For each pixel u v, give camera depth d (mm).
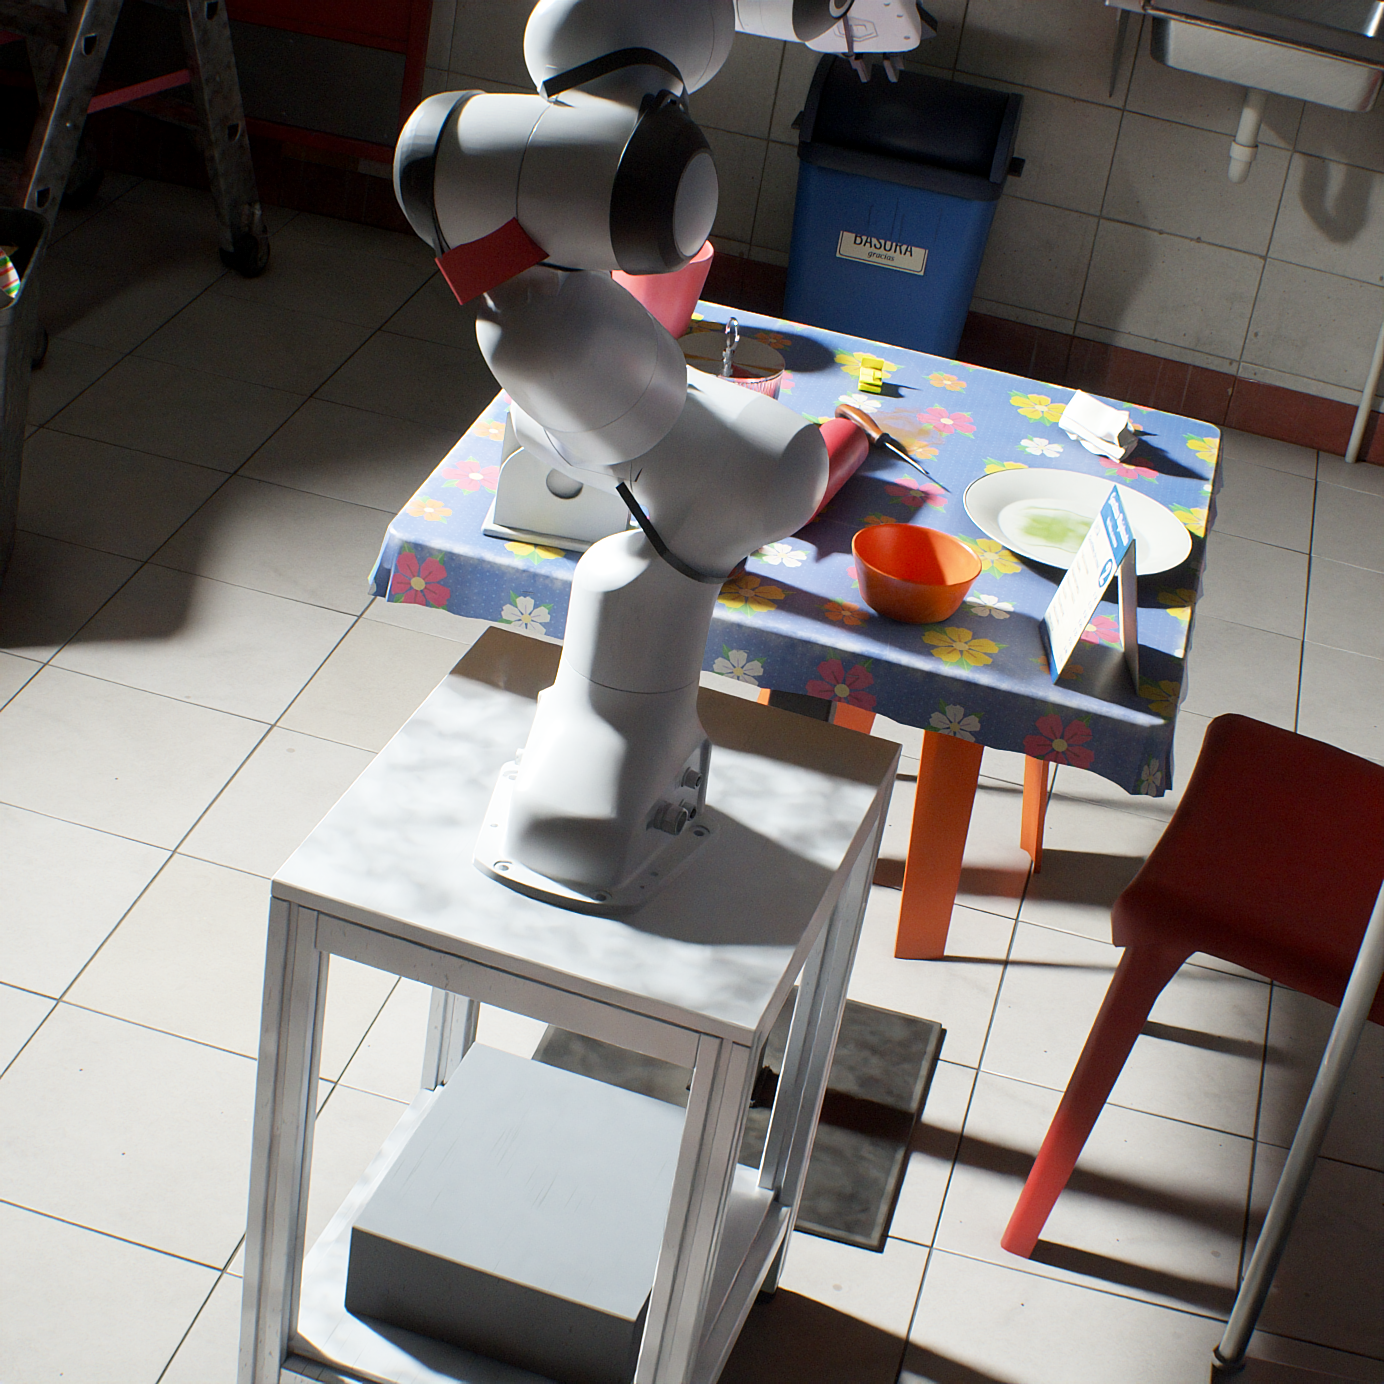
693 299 2779
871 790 2284
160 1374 2425
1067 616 2296
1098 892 3408
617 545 2071
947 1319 2666
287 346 4499
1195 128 4604
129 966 2959
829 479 2462
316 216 5051
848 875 2259
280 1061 2122
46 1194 2611
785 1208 2568
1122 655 2340
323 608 3736
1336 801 2806
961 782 3140
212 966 2985
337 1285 2360
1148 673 2318
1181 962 2581
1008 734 2271
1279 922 2571
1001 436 2717
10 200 4906
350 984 2999
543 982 2005
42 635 3551
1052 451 2705
